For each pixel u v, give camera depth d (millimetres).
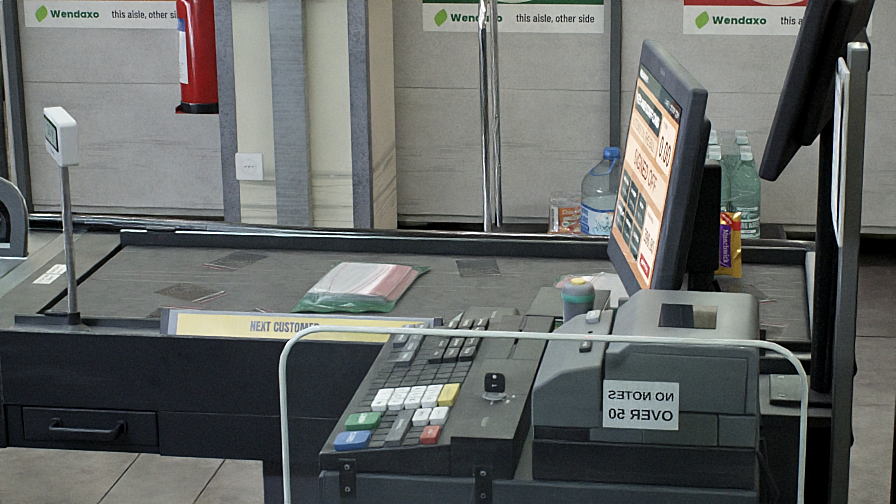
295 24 5488
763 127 5949
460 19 6005
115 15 6179
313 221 5697
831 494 2061
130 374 2643
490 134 5559
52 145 2588
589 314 2074
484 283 2915
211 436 2649
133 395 2651
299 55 5512
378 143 5770
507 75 6031
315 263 3037
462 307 2796
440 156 6139
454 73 6056
